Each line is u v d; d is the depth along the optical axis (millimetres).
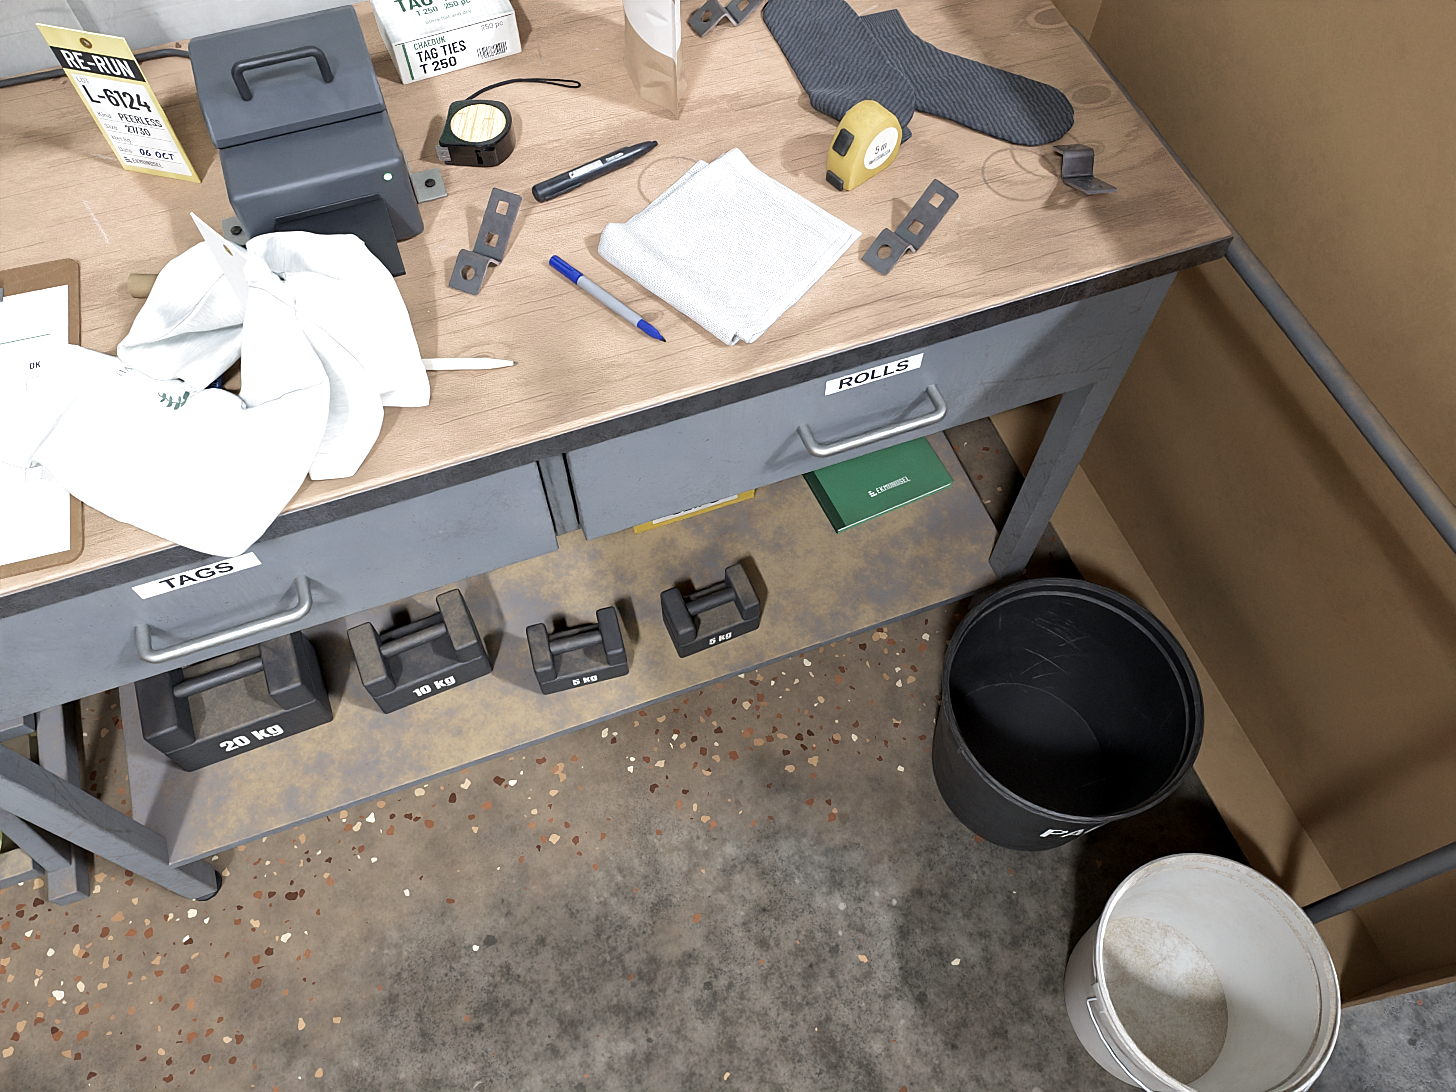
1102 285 1065
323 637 1667
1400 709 1401
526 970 1613
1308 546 1471
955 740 1472
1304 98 1252
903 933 1641
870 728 1792
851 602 1701
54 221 1071
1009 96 1158
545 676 1564
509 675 1640
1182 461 1683
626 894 1665
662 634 1673
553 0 1236
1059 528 1920
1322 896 1625
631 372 989
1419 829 1435
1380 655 1405
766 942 1633
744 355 999
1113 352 1203
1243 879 1444
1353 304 1274
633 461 1052
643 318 1019
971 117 1141
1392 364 1247
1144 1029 1577
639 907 1656
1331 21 1187
